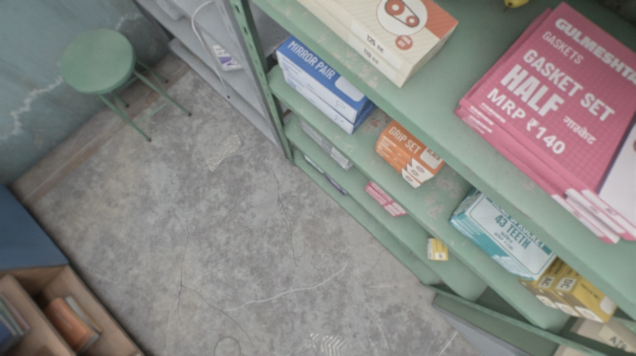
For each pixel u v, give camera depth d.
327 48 0.406
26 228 1.284
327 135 0.717
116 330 1.255
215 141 1.556
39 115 1.364
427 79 0.396
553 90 0.336
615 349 0.509
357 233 1.452
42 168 1.514
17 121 1.309
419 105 0.387
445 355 1.332
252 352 1.328
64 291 1.288
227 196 1.489
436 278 1.312
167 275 1.400
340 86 0.610
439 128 0.380
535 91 0.336
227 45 0.772
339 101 0.615
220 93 1.509
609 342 0.635
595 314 0.505
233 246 1.433
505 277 0.645
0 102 1.210
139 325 1.350
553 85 0.337
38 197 1.480
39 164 1.519
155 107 1.597
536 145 0.321
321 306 1.374
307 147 1.068
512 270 0.618
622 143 0.322
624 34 0.415
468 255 0.655
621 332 0.640
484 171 0.367
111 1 1.265
